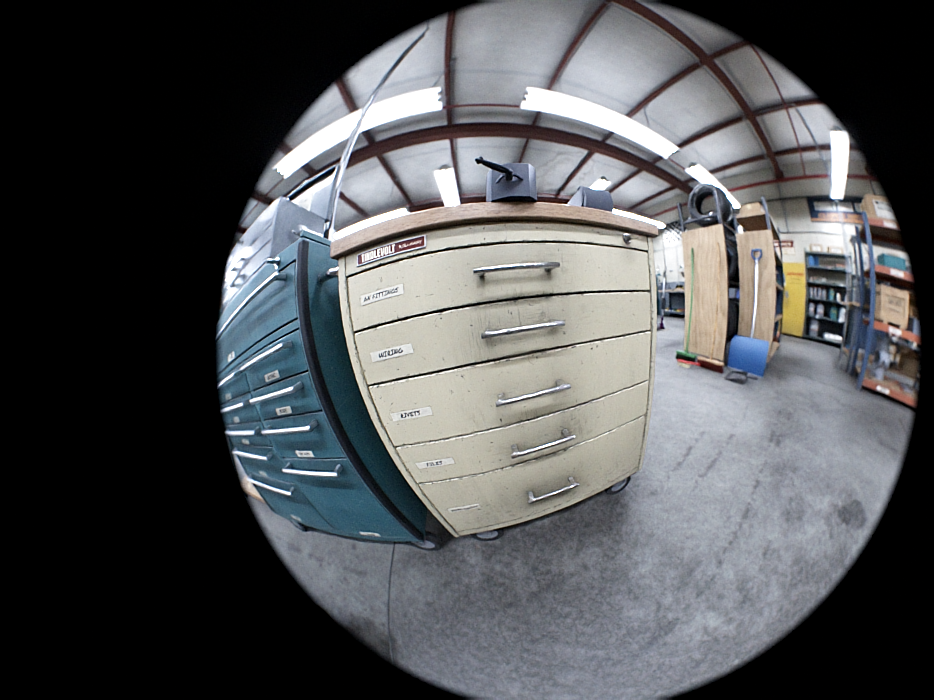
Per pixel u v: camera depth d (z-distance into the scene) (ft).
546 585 1.014
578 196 1.221
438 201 11.763
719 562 0.822
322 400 0.519
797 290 6.749
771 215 7.283
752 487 1.485
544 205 0.907
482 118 5.007
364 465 0.731
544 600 0.848
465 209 0.746
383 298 0.695
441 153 6.680
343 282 0.543
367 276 0.621
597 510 1.921
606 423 1.498
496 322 0.999
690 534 1.296
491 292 0.953
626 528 1.609
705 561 0.911
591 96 4.364
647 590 0.834
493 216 0.818
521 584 1.006
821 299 5.058
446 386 0.945
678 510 1.659
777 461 1.615
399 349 0.788
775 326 6.129
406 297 0.759
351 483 0.638
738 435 2.523
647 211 19.471
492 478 1.177
